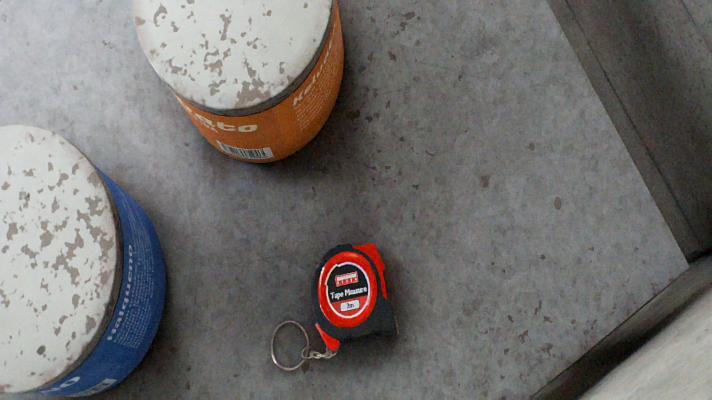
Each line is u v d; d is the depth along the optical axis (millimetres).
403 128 629
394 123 630
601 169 620
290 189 626
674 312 658
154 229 617
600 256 612
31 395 615
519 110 627
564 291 610
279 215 624
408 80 633
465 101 630
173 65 515
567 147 623
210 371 612
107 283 500
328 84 581
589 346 605
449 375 606
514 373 604
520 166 622
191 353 614
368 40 638
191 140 633
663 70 799
